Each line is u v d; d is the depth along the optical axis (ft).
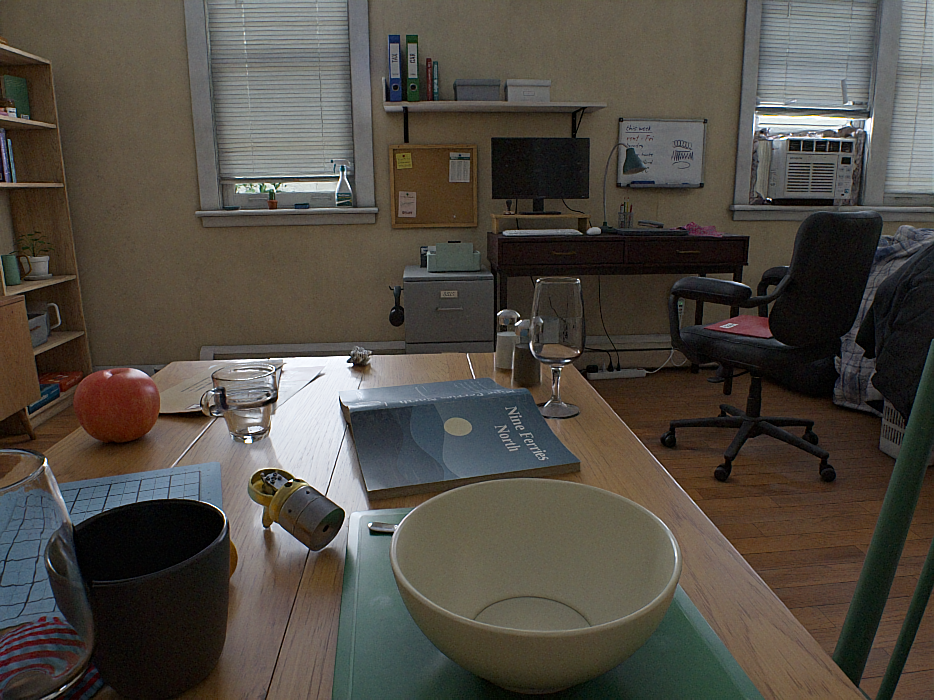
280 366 3.013
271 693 1.054
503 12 10.206
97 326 10.913
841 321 6.818
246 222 10.641
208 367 3.108
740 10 10.471
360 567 1.392
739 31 10.555
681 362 11.718
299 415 2.421
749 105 10.817
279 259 10.894
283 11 10.013
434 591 1.156
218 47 10.063
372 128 10.494
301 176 10.655
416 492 1.778
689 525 1.591
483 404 2.199
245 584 1.362
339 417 2.397
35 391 8.501
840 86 10.989
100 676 1.063
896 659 1.996
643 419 9.281
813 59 10.837
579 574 1.238
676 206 11.212
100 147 10.206
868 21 10.743
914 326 6.863
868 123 11.159
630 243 9.563
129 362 11.113
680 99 10.762
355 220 10.780
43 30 9.693
